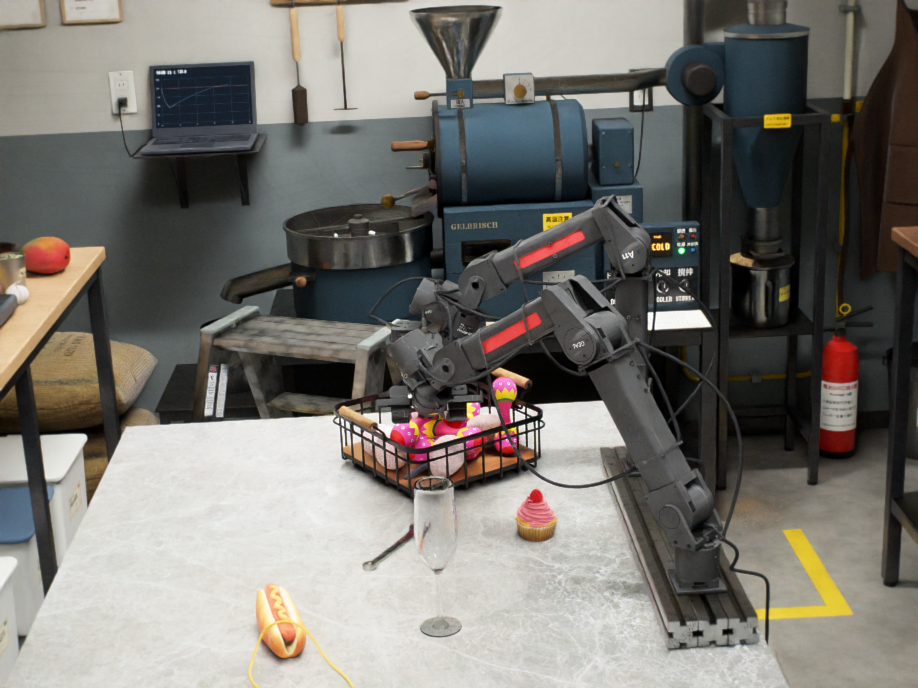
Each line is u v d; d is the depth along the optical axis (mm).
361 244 3782
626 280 2297
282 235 4338
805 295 4452
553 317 1996
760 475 4274
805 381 4536
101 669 1938
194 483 2536
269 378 3476
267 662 1938
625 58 4216
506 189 3862
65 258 3396
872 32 4219
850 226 4391
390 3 4146
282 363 3792
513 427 2454
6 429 3931
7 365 2765
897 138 4210
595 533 2277
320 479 2530
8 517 3230
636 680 1857
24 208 4287
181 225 4318
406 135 4261
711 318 2389
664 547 2128
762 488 4184
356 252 3787
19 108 4199
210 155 4259
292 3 4091
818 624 3420
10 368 2781
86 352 4010
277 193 4300
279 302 4209
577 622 2007
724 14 4188
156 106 4162
